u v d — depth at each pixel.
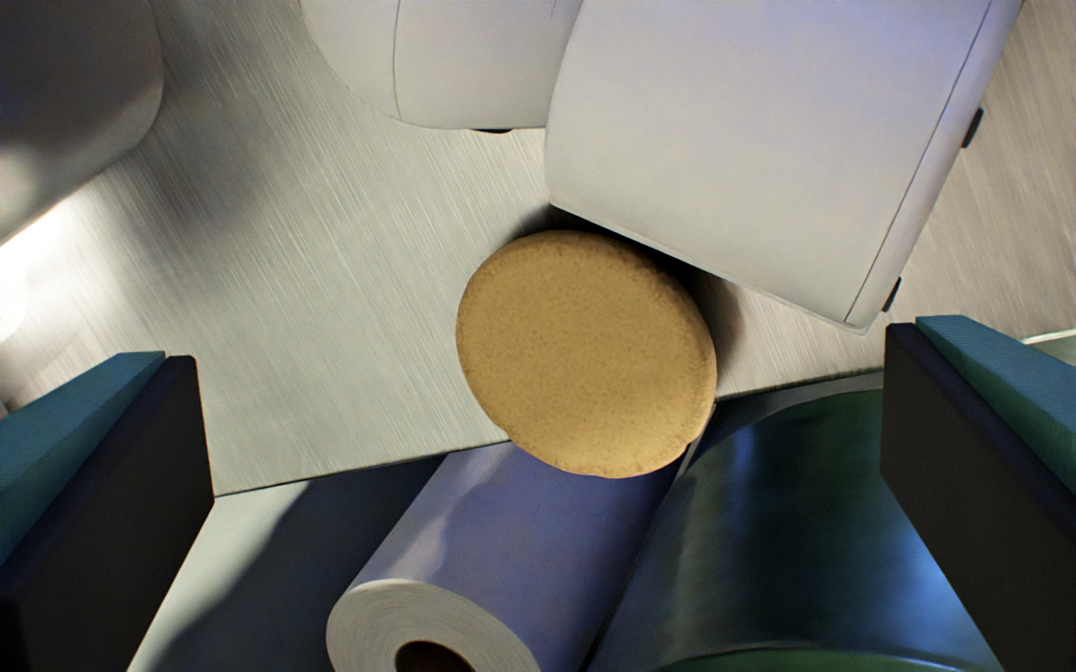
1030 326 0.336
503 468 0.615
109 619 0.066
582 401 0.378
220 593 0.629
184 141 0.411
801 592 0.424
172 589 0.605
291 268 0.421
